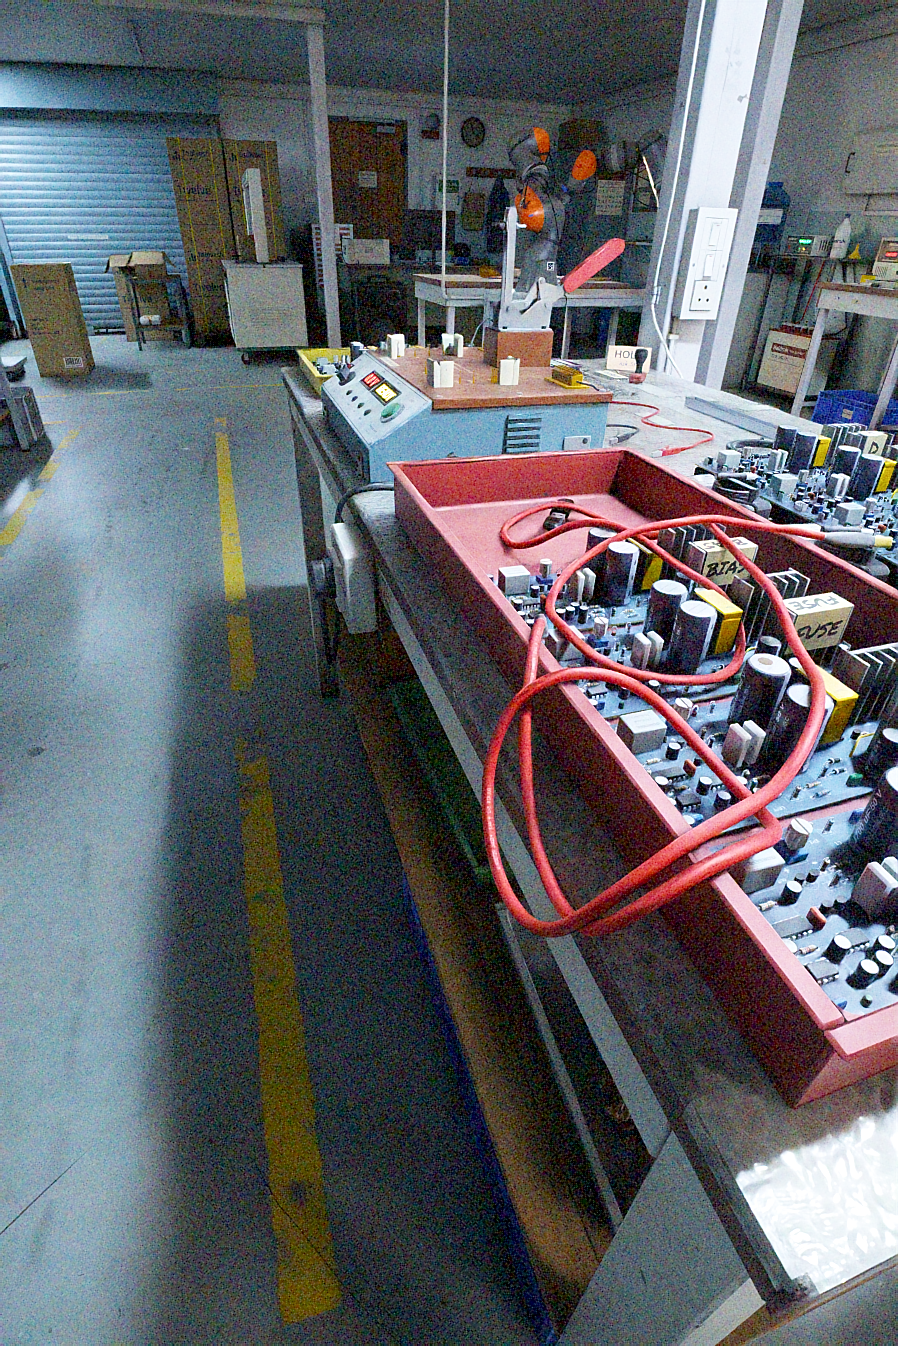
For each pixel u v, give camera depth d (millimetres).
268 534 2534
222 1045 950
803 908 258
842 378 4662
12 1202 780
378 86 6685
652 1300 270
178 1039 955
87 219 6590
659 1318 266
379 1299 719
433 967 952
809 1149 197
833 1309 714
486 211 7683
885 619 404
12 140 6097
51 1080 900
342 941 1097
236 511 2731
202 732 1540
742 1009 219
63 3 3955
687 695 377
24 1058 923
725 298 3036
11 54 5408
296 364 5724
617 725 352
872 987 230
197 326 6361
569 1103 528
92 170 6404
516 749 351
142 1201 788
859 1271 179
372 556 620
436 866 769
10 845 1245
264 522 2635
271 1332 693
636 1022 238
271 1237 763
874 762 316
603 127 6860
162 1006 995
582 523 483
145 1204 786
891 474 631
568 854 292
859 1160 194
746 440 852
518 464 626
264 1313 706
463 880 754
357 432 714
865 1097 209
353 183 7148
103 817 1312
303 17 4327
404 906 1140
